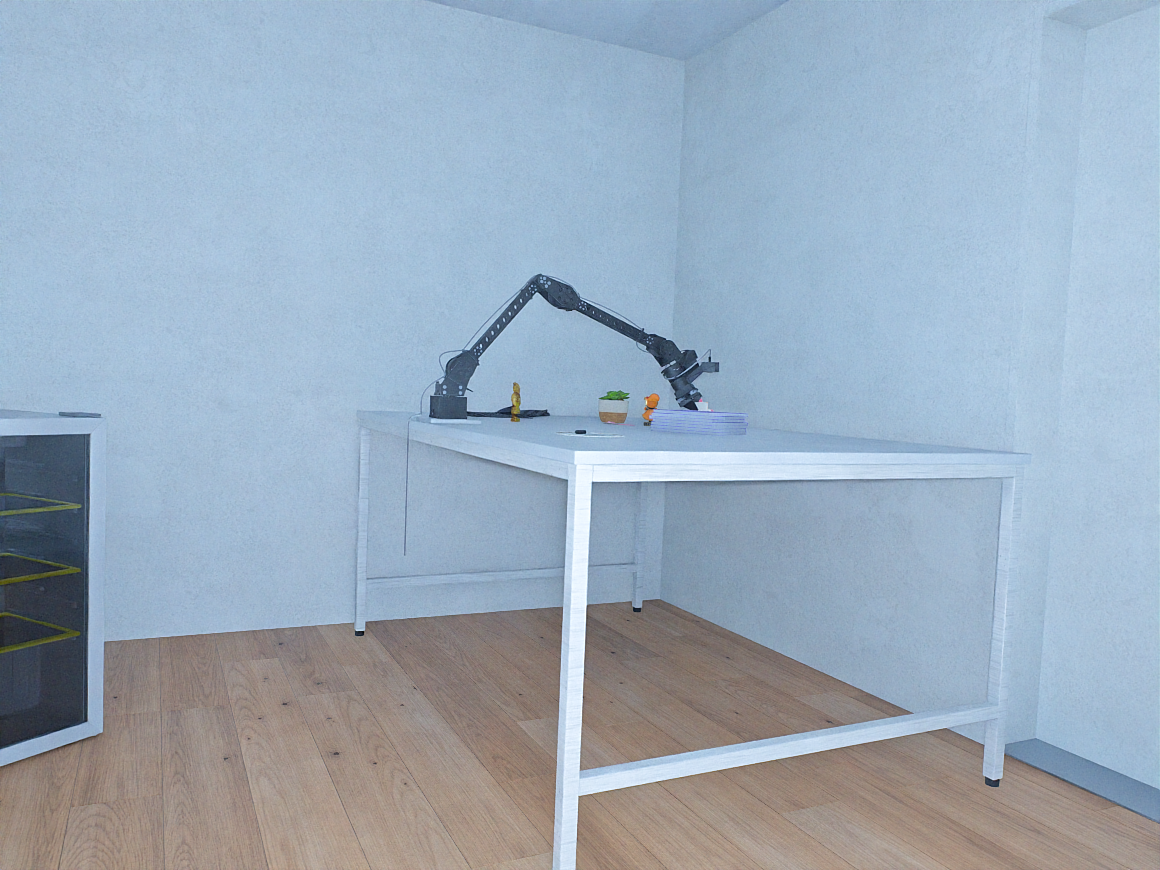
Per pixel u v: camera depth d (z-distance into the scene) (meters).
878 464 2.023
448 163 3.614
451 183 3.626
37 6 2.972
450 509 3.722
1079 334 2.509
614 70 3.906
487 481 3.785
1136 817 2.144
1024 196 2.465
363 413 3.267
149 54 3.124
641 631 3.622
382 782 2.165
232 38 3.235
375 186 3.494
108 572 3.184
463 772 2.240
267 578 3.423
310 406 3.447
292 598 3.469
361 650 3.214
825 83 3.204
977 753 2.498
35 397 3.049
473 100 3.641
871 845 1.957
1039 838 2.020
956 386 2.666
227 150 3.255
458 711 2.655
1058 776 2.352
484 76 3.654
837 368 3.130
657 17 3.595
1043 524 2.565
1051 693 2.573
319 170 3.399
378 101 3.476
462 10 3.595
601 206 3.925
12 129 2.966
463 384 2.617
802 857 1.893
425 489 3.669
